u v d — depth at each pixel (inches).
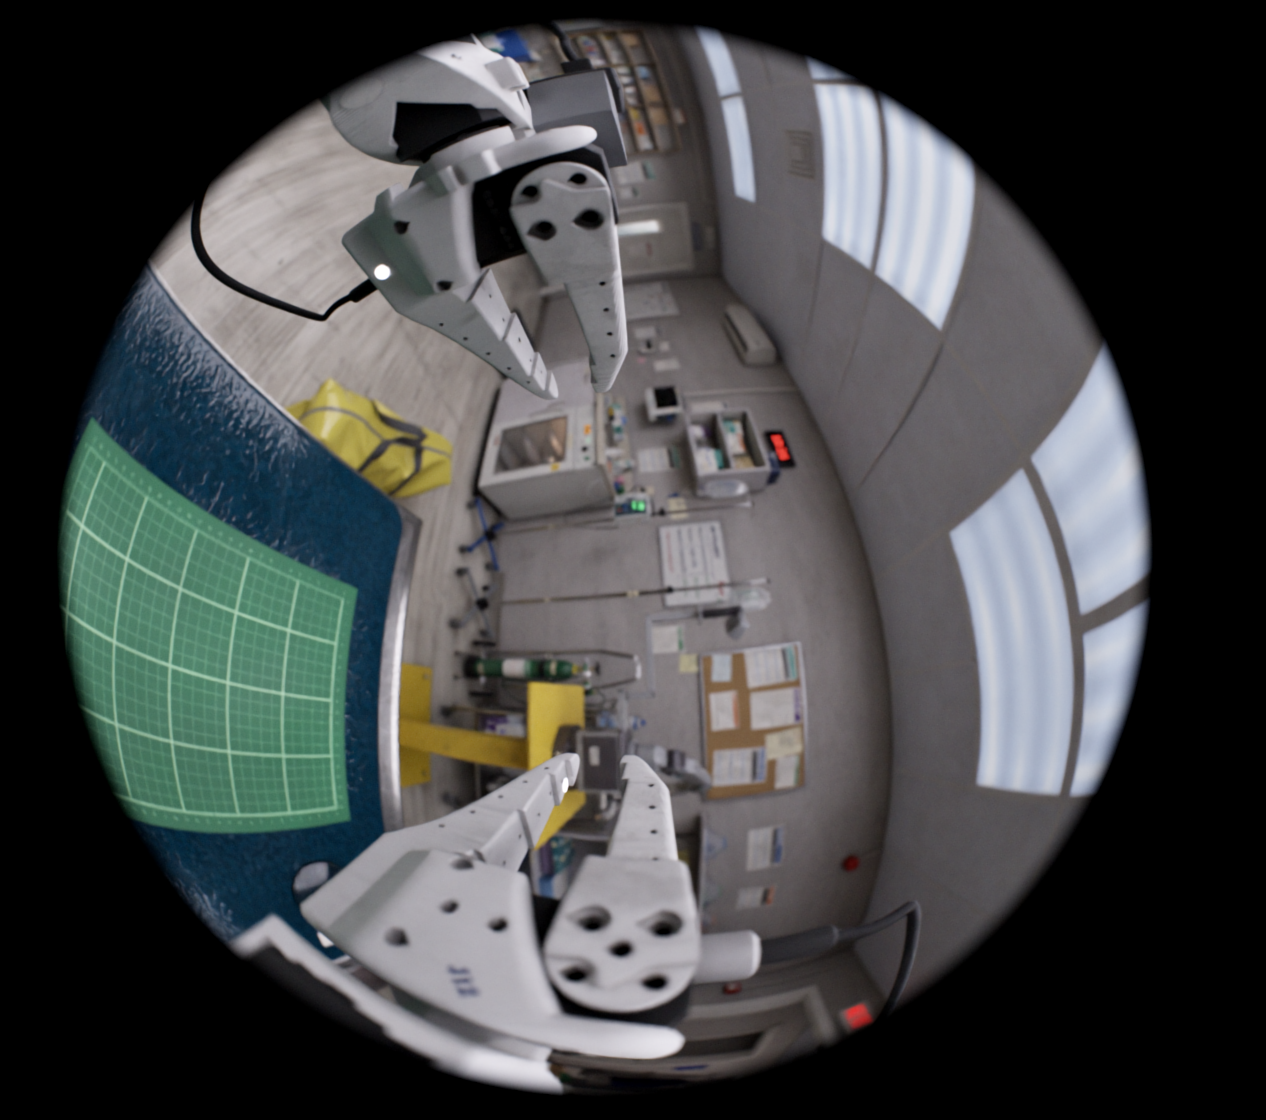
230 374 4.32
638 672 67.82
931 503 42.65
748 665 67.65
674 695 69.38
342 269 32.38
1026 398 13.93
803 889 41.83
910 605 51.51
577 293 2.90
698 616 41.45
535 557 89.75
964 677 32.25
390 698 11.96
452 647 68.67
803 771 55.35
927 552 45.21
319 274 27.92
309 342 31.42
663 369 107.70
